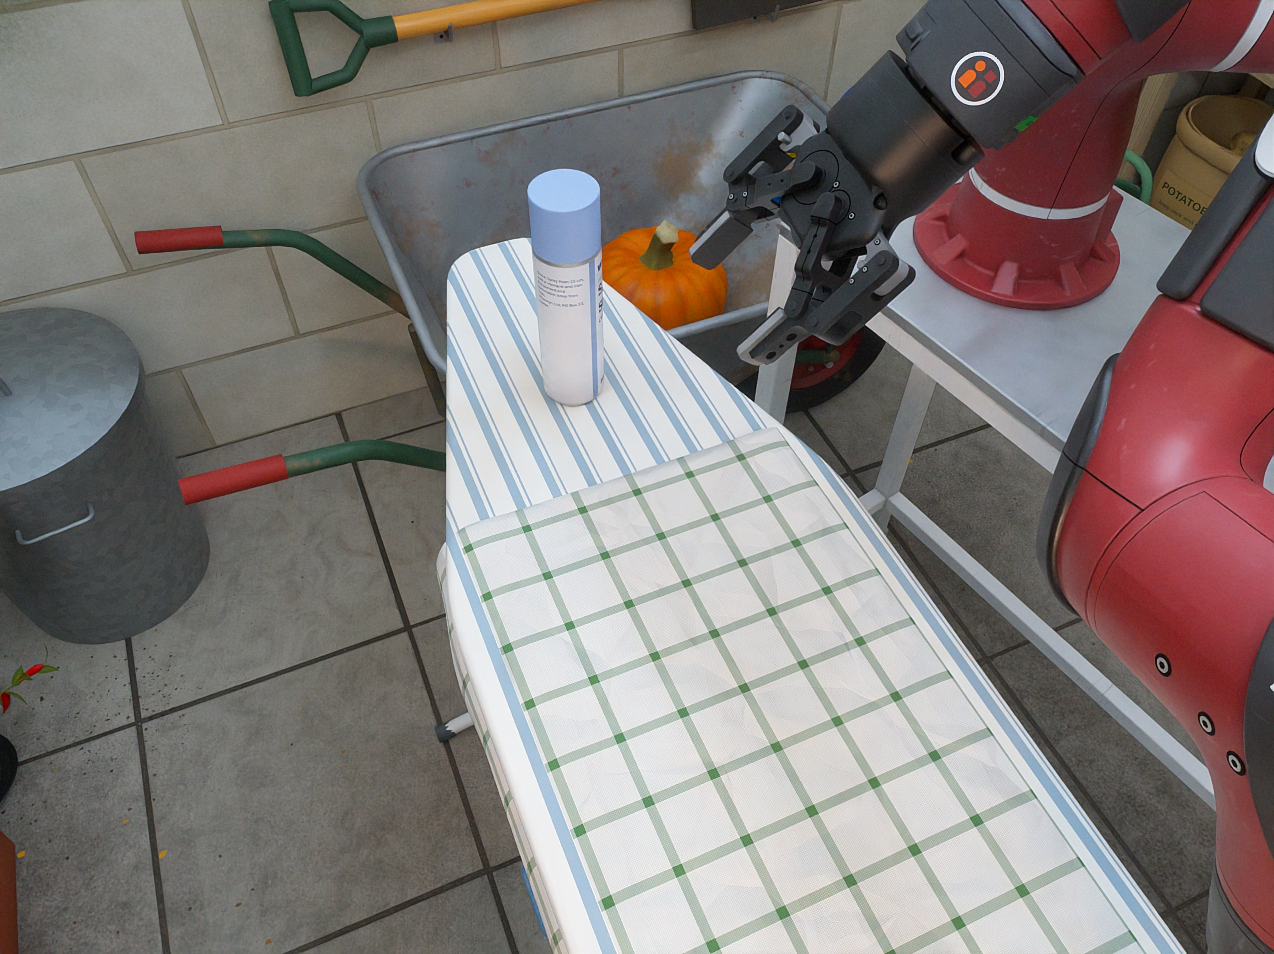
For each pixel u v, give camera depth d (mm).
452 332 979
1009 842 667
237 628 1765
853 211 532
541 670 742
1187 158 2341
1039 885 649
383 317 1969
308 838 1532
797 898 643
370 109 1650
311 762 1609
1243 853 341
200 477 1247
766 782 692
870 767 700
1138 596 363
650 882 647
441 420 2093
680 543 820
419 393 2139
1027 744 713
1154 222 1077
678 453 883
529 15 1645
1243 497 363
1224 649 328
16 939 1422
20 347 1511
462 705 1676
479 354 959
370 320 1961
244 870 1500
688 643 761
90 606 1645
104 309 1714
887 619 775
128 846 1520
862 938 628
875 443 2068
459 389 929
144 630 1755
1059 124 862
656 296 1613
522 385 934
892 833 670
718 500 849
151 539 1642
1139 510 375
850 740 712
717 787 689
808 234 543
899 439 1605
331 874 1498
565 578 796
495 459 876
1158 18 459
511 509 841
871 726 720
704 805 681
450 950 1432
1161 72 783
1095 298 995
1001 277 984
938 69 457
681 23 1769
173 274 1720
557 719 717
